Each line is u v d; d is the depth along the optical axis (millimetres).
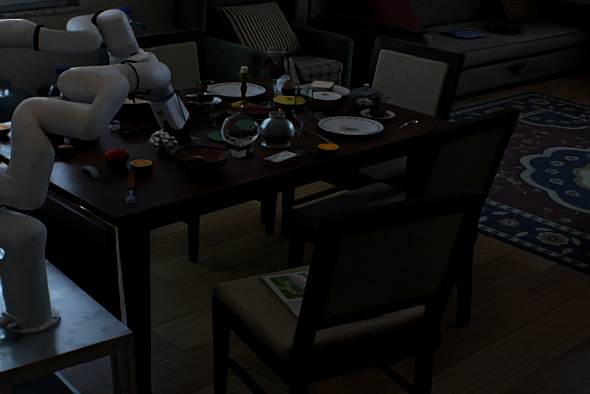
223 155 2331
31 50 4309
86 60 4556
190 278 3142
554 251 3462
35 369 1720
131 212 2061
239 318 2137
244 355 2680
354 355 2031
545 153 4608
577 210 3876
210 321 2865
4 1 4096
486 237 3572
